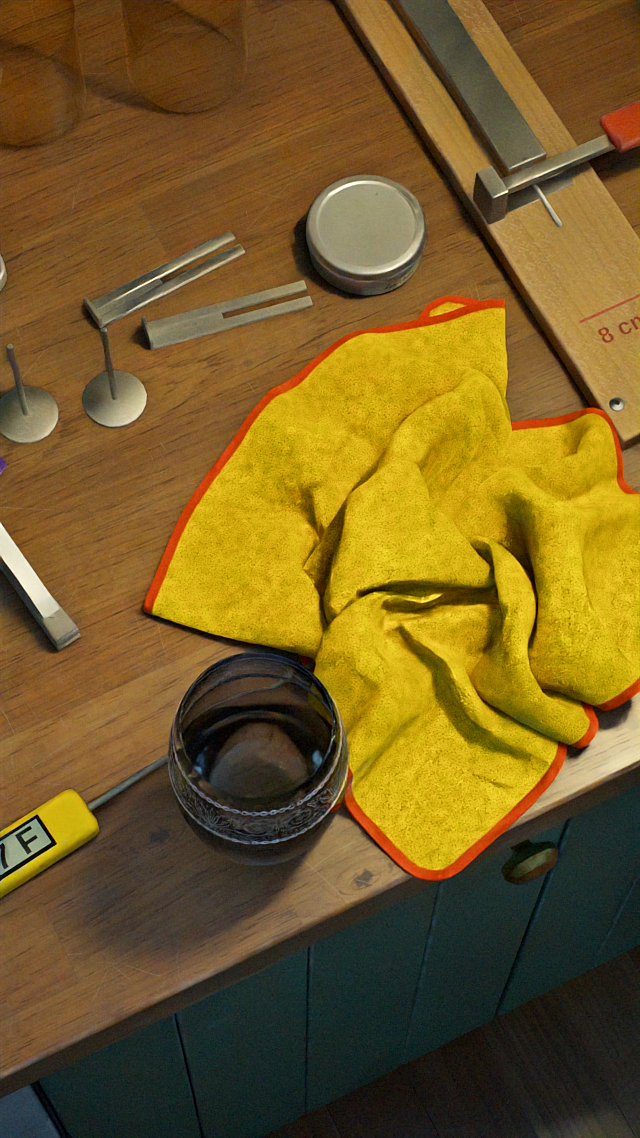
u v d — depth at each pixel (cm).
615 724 107.9
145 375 115.7
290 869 104.8
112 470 113.4
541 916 149.7
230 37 124.6
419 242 116.3
